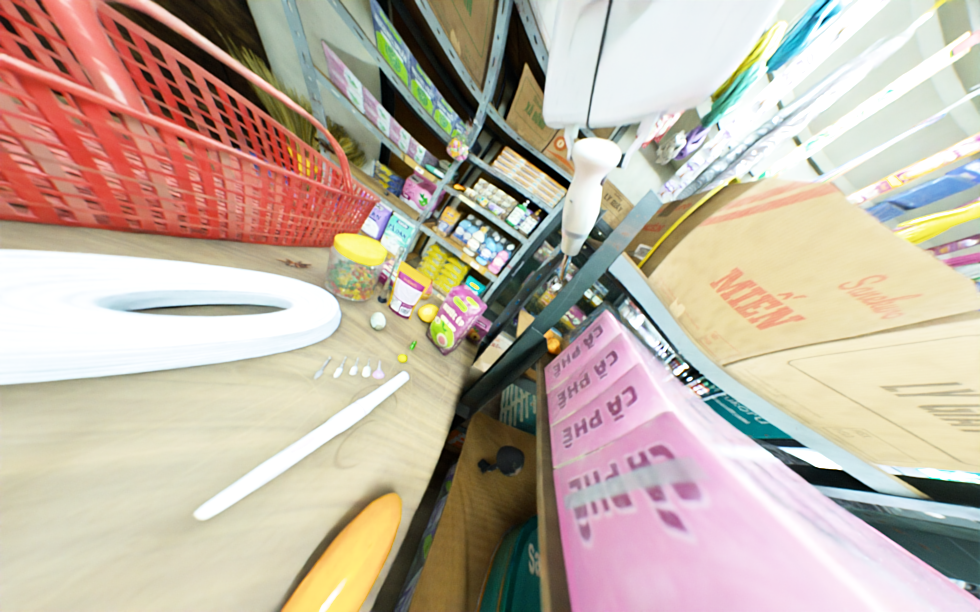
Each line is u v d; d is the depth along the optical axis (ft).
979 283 4.105
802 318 1.263
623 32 0.634
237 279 1.031
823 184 0.970
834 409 1.590
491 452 1.333
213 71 4.275
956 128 3.829
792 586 0.298
